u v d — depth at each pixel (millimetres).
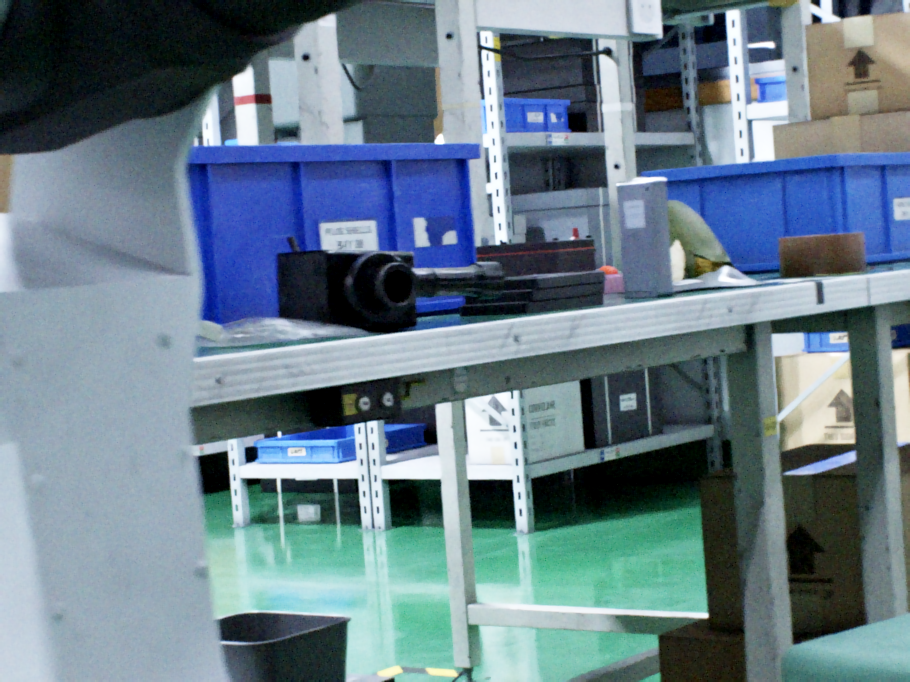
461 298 2181
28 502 759
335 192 2027
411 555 6172
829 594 2967
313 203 2000
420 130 3691
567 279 2063
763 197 2890
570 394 6690
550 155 7441
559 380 2042
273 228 1954
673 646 3048
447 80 2918
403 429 7230
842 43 3332
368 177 2067
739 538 2367
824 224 2841
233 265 1909
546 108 6667
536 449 6526
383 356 1725
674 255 2617
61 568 769
